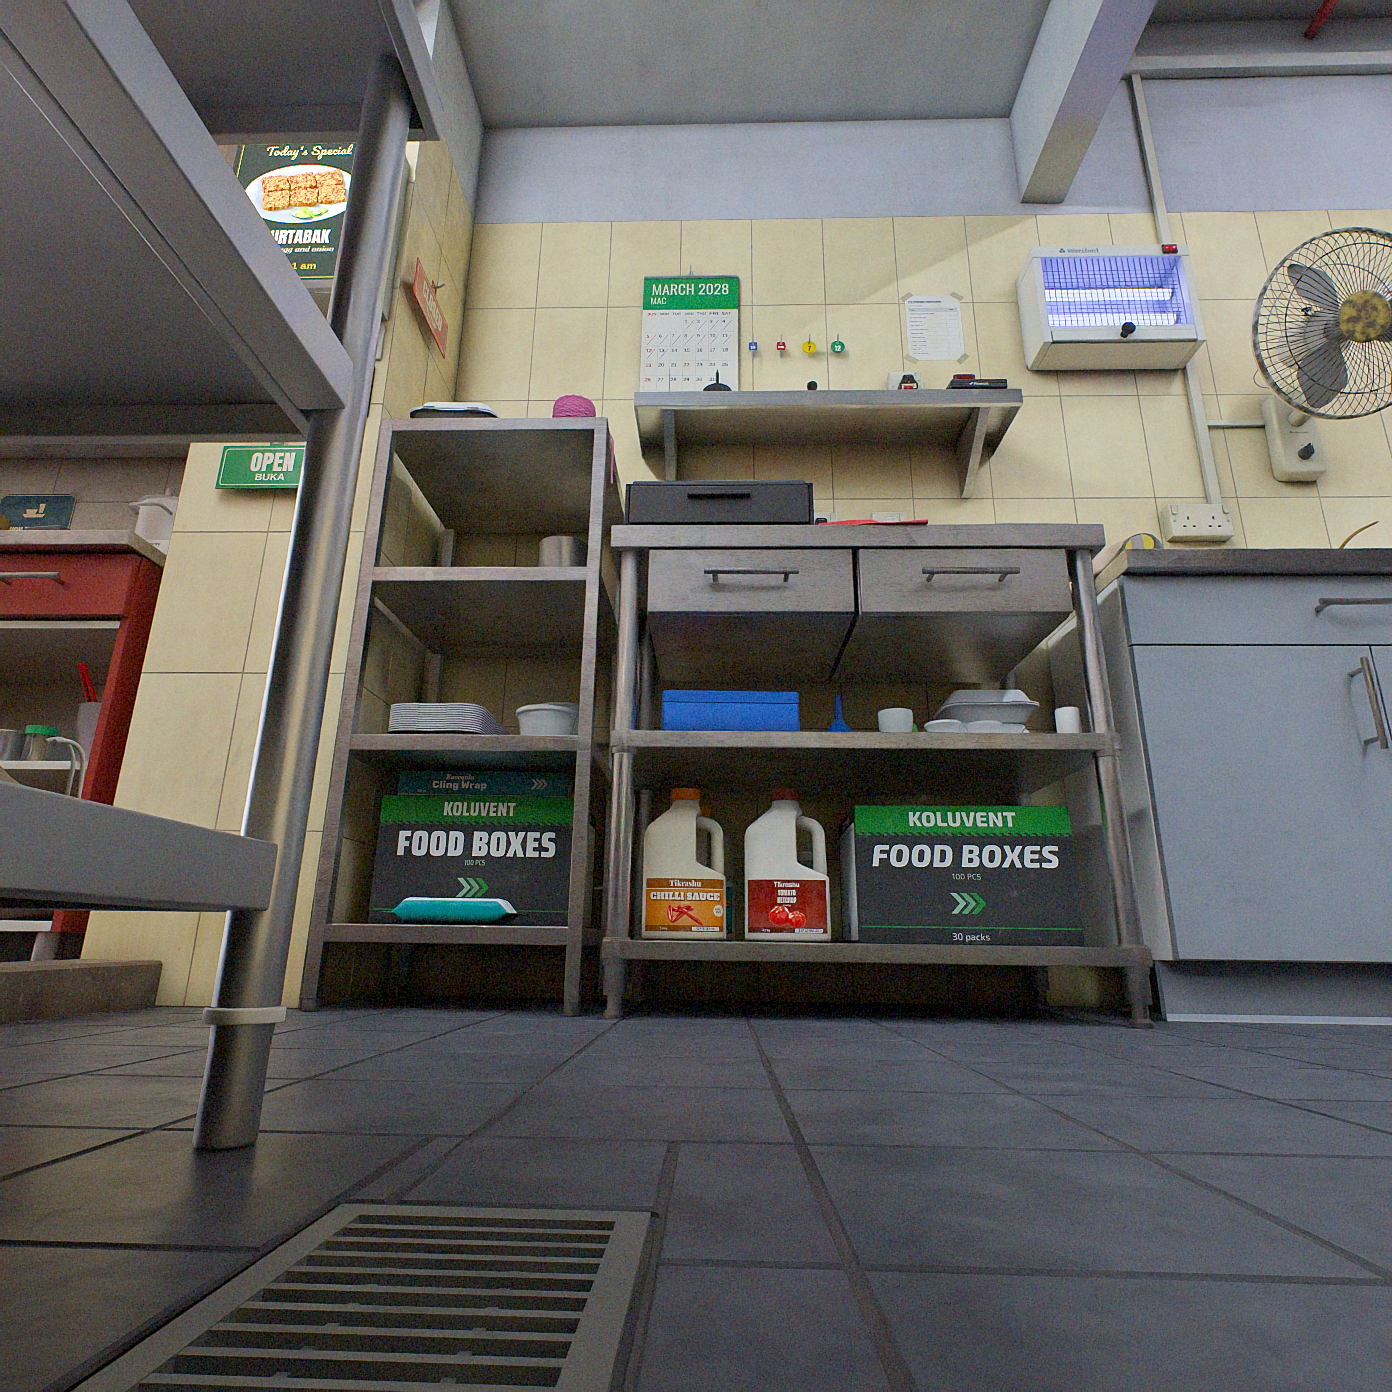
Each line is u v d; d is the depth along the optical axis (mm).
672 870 1461
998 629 1555
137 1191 389
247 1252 319
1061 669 1873
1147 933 1495
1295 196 2328
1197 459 2100
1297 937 1399
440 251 2110
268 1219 353
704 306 2270
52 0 339
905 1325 262
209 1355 238
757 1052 927
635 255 2344
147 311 546
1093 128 2135
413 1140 496
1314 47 2485
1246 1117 602
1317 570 1572
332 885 1423
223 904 451
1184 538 2020
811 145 2439
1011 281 2276
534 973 1795
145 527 1888
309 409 616
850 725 1930
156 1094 629
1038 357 2129
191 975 1430
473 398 2224
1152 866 1479
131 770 1540
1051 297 2153
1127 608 1578
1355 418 2119
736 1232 345
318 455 589
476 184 2420
